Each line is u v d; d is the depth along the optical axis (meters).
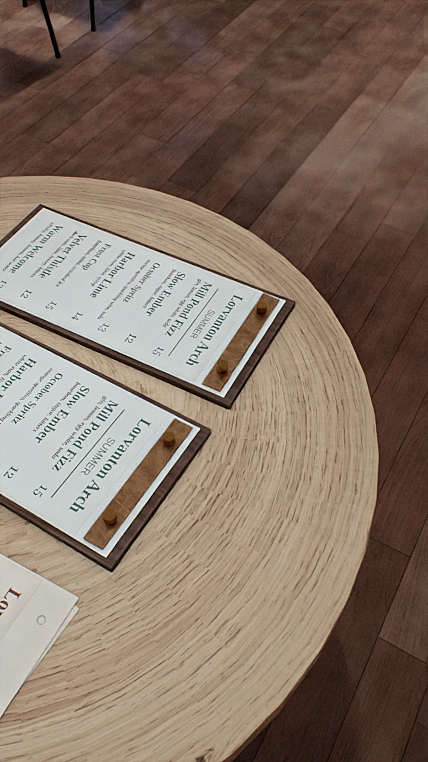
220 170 2.515
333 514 0.526
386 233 2.316
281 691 0.448
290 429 0.573
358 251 2.259
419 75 2.941
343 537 0.515
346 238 2.297
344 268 2.209
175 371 0.598
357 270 2.204
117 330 0.626
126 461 0.542
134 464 0.541
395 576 1.584
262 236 2.297
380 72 2.951
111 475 0.534
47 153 2.558
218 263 0.694
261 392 0.596
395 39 3.126
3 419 0.565
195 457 0.555
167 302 0.649
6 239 0.700
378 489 1.720
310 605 0.483
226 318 0.638
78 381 0.590
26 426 0.561
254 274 0.686
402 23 3.218
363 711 1.409
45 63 2.948
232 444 0.563
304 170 2.523
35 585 0.487
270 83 2.885
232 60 2.993
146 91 2.830
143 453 0.547
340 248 2.267
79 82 2.862
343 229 2.326
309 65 2.978
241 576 0.495
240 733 0.433
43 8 2.797
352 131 2.680
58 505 0.518
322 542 0.512
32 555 0.502
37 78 2.874
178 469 0.540
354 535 0.516
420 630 1.511
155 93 2.823
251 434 0.569
